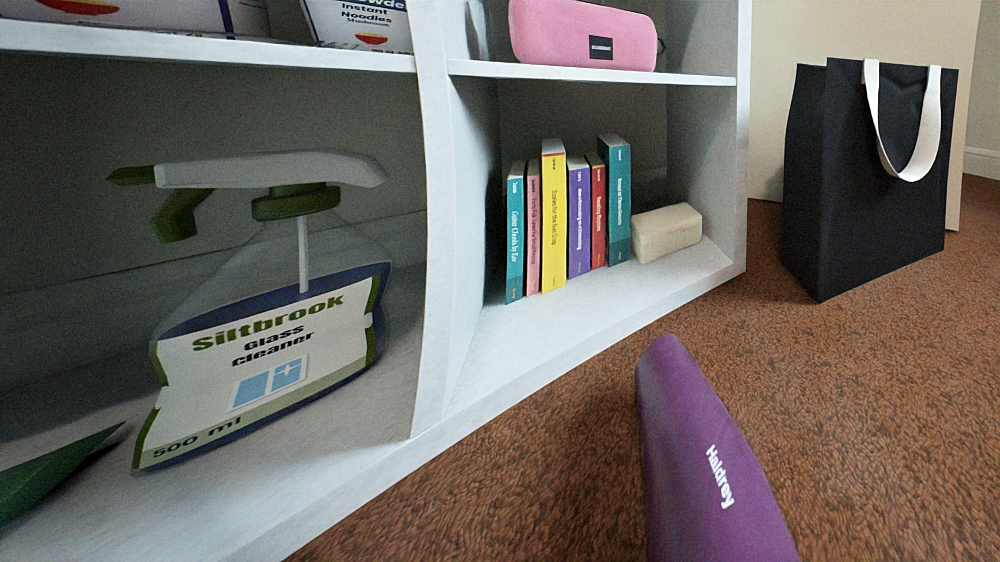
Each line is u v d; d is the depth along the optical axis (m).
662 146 0.838
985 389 0.377
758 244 0.652
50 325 0.441
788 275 0.550
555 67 0.339
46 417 0.395
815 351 0.401
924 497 0.287
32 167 0.432
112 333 0.455
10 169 0.429
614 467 0.297
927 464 0.306
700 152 0.640
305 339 0.344
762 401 0.342
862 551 0.259
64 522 0.312
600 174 0.508
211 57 0.238
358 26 0.386
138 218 0.457
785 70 0.836
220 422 0.330
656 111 0.817
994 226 0.798
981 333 0.452
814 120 0.490
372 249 0.535
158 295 0.463
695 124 0.657
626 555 0.255
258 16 0.378
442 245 0.300
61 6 0.324
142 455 0.321
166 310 0.466
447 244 0.302
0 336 0.433
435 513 0.288
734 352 0.396
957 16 0.703
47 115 0.432
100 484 0.330
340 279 0.366
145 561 0.281
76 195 0.442
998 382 0.387
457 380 0.353
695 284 0.486
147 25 0.338
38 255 0.440
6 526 0.319
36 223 0.437
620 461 0.300
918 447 0.317
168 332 0.324
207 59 0.238
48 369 0.445
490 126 0.492
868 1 0.756
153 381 0.412
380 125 0.532
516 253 0.447
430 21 0.282
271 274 0.494
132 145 0.450
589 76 0.361
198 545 0.281
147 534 0.293
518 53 0.377
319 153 0.338
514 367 0.359
